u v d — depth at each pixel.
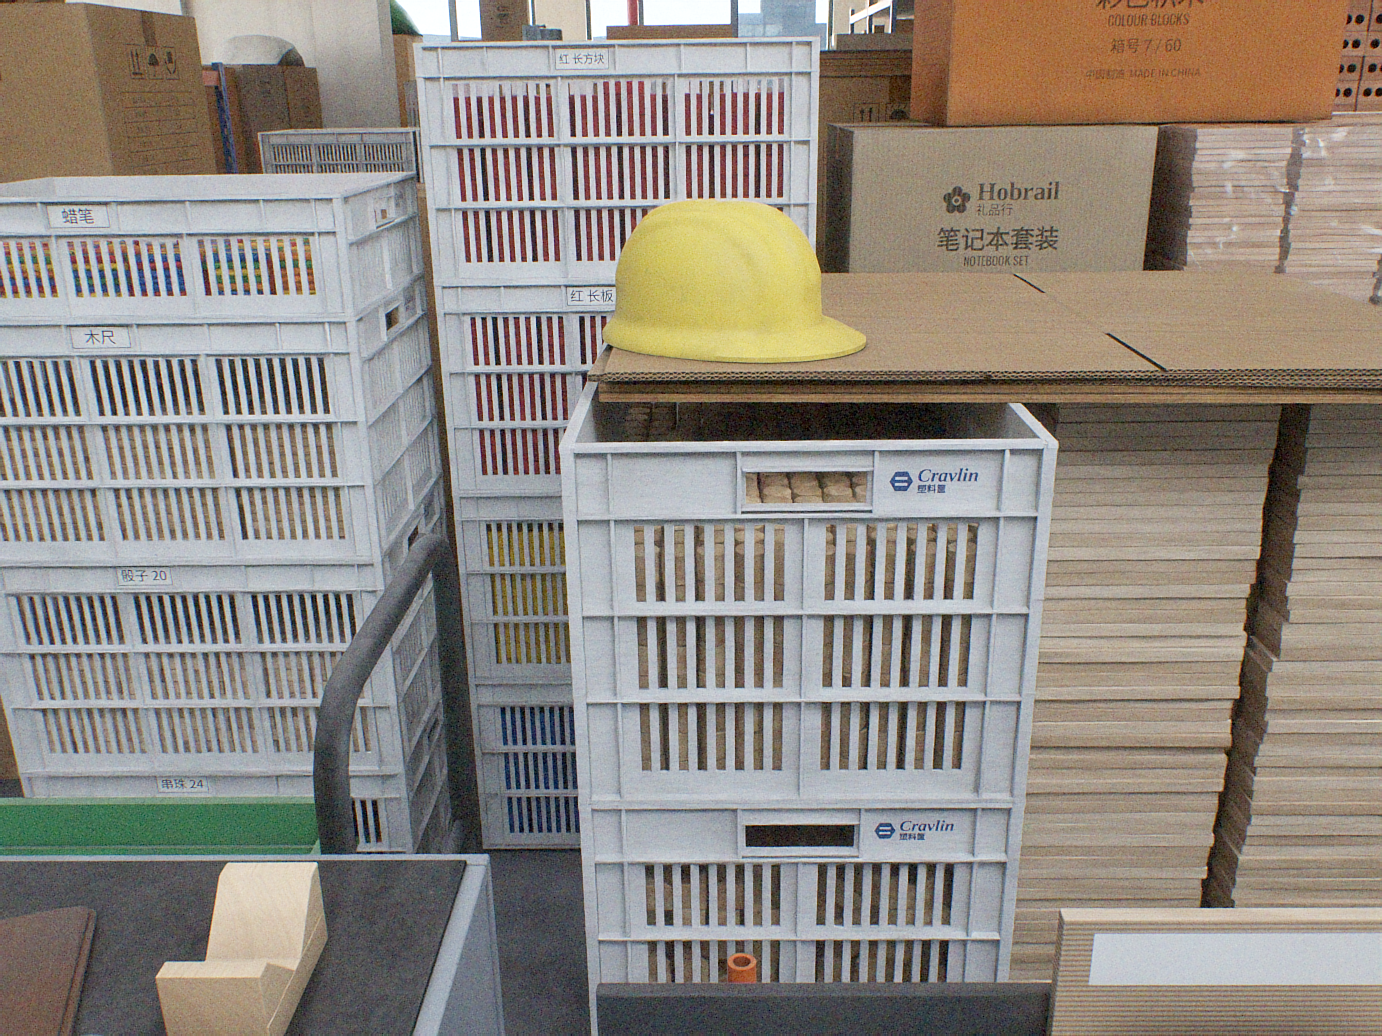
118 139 2.119
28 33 2.029
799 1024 0.805
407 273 1.929
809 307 1.200
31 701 1.829
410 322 1.914
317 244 1.583
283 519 1.724
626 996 0.799
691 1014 0.803
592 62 1.790
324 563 1.736
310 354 1.641
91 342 1.639
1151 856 1.433
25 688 1.814
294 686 1.815
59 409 1.673
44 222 1.580
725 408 1.606
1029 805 1.408
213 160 2.515
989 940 1.193
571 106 1.841
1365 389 1.116
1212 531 1.285
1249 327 1.296
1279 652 1.335
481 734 2.181
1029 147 1.824
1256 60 1.919
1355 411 1.241
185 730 1.856
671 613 1.067
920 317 1.374
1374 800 1.402
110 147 2.092
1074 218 1.859
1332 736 1.371
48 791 1.875
